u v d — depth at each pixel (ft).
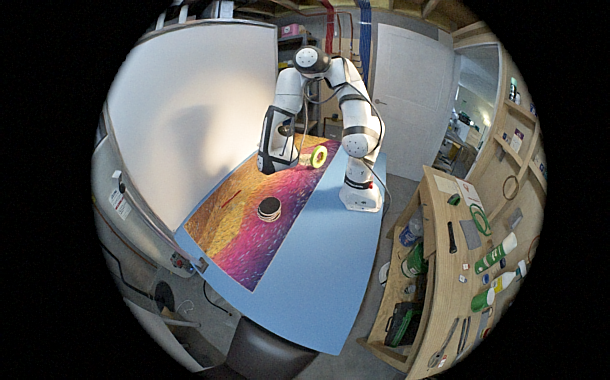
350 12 2.933
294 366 0.855
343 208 2.233
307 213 2.159
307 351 1.164
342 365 1.373
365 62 4.267
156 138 1.074
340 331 0.952
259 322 0.974
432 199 1.879
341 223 2.035
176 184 1.627
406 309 1.833
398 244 3.331
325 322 1.046
